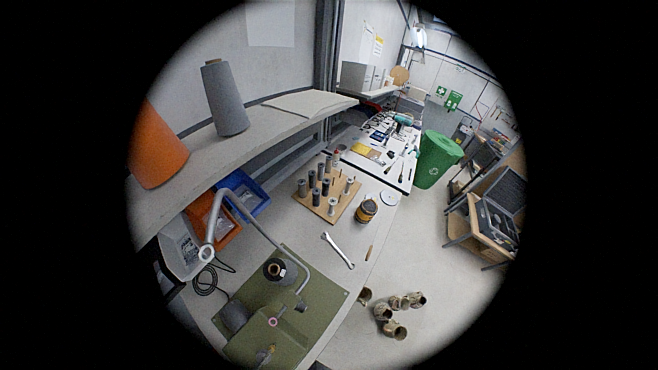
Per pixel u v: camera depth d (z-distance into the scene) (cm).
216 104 20.8
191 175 18.8
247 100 39.6
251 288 40.9
